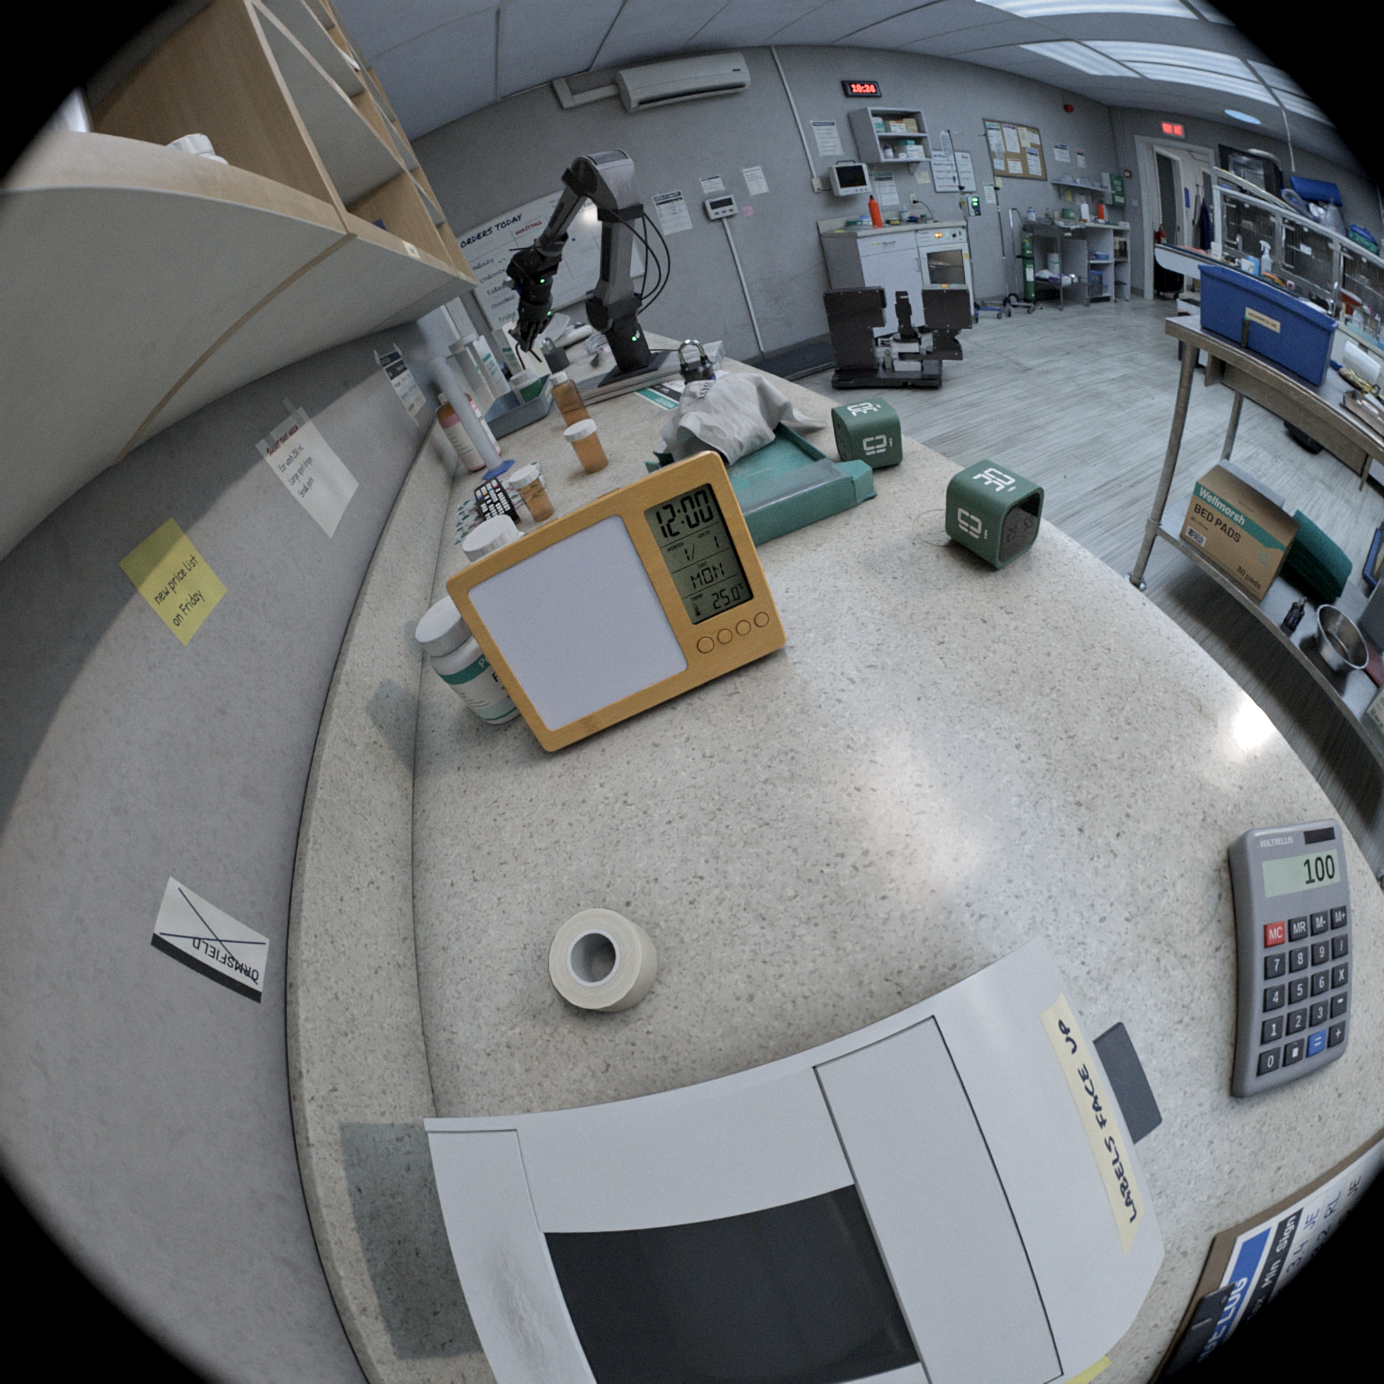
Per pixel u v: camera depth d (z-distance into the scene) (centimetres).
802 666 34.1
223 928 16.6
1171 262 157.2
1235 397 83.8
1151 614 26.5
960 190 236.6
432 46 72.5
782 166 231.4
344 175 35.4
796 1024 20.5
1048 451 181.2
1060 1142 6.0
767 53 160.5
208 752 20.7
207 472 25.8
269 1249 6.3
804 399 62.4
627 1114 9.2
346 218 14.8
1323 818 12.8
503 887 30.2
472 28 71.0
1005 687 27.9
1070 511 154.8
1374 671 45.6
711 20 113.0
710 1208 7.3
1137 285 317.2
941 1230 5.4
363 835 29.5
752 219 258.1
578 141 191.8
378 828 31.4
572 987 22.5
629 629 32.4
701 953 24.2
